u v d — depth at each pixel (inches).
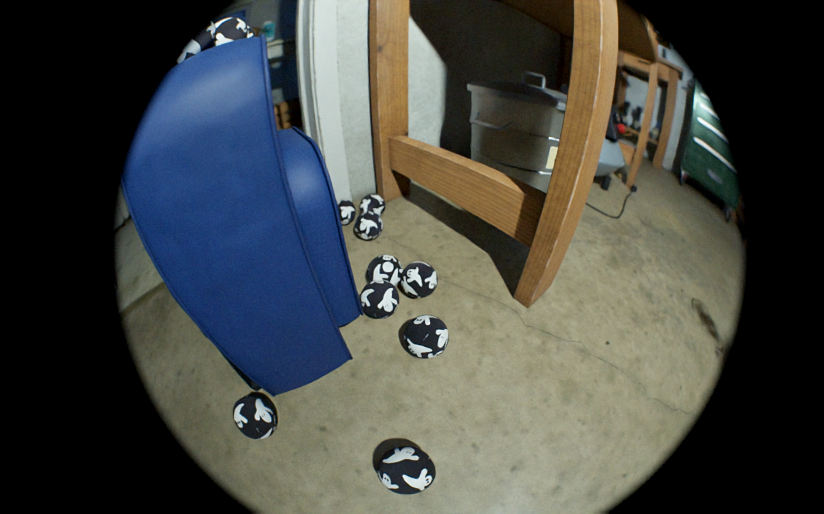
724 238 27.24
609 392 11.63
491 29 25.77
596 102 8.36
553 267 15.99
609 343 14.44
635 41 17.12
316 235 9.80
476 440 10.50
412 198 29.19
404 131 24.86
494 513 7.03
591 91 8.18
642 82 51.96
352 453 9.67
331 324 11.49
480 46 26.72
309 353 11.20
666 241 24.53
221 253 6.29
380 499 7.77
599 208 29.65
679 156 53.19
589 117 8.92
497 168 21.24
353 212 23.99
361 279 19.25
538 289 16.15
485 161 21.93
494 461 9.49
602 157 28.99
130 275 16.33
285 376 10.99
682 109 43.48
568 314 16.73
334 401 11.90
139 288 15.23
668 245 23.84
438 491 8.29
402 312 17.01
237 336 8.06
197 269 5.90
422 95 26.52
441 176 20.43
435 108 28.69
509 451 9.85
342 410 11.54
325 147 22.54
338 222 10.20
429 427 11.13
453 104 29.99
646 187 39.37
